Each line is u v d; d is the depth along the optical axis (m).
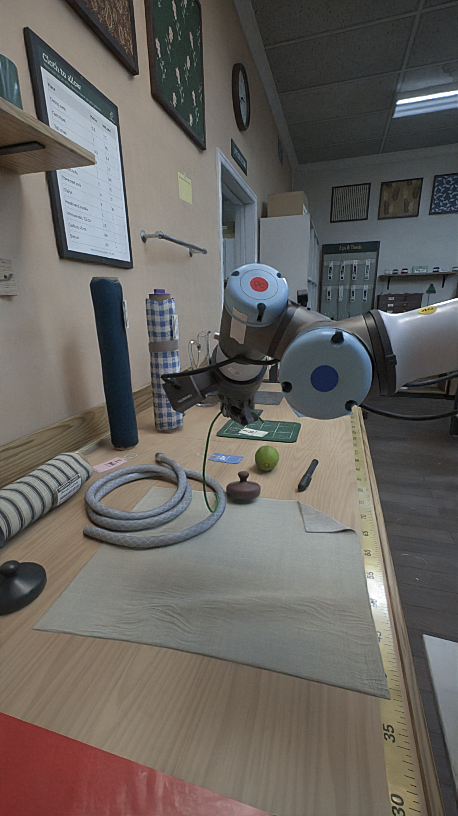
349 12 2.263
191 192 1.684
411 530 2.055
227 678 0.374
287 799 0.285
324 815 0.276
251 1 2.164
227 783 0.295
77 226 0.960
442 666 0.392
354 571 0.517
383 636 0.418
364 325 0.244
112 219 1.102
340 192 4.664
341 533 0.601
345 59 2.688
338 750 0.314
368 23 2.351
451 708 0.352
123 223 1.157
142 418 1.234
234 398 0.488
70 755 0.314
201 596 0.470
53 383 0.934
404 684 0.367
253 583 0.498
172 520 0.646
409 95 3.118
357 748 0.316
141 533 0.611
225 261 3.043
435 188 4.380
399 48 2.592
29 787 0.294
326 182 4.692
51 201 0.886
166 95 1.369
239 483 0.709
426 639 0.422
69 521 0.651
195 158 1.705
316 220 4.849
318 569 0.522
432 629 1.441
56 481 0.671
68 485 0.687
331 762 0.307
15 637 0.426
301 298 0.361
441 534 2.017
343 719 0.337
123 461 0.892
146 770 0.302
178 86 1.457
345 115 3.479
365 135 3.904
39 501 0.626
